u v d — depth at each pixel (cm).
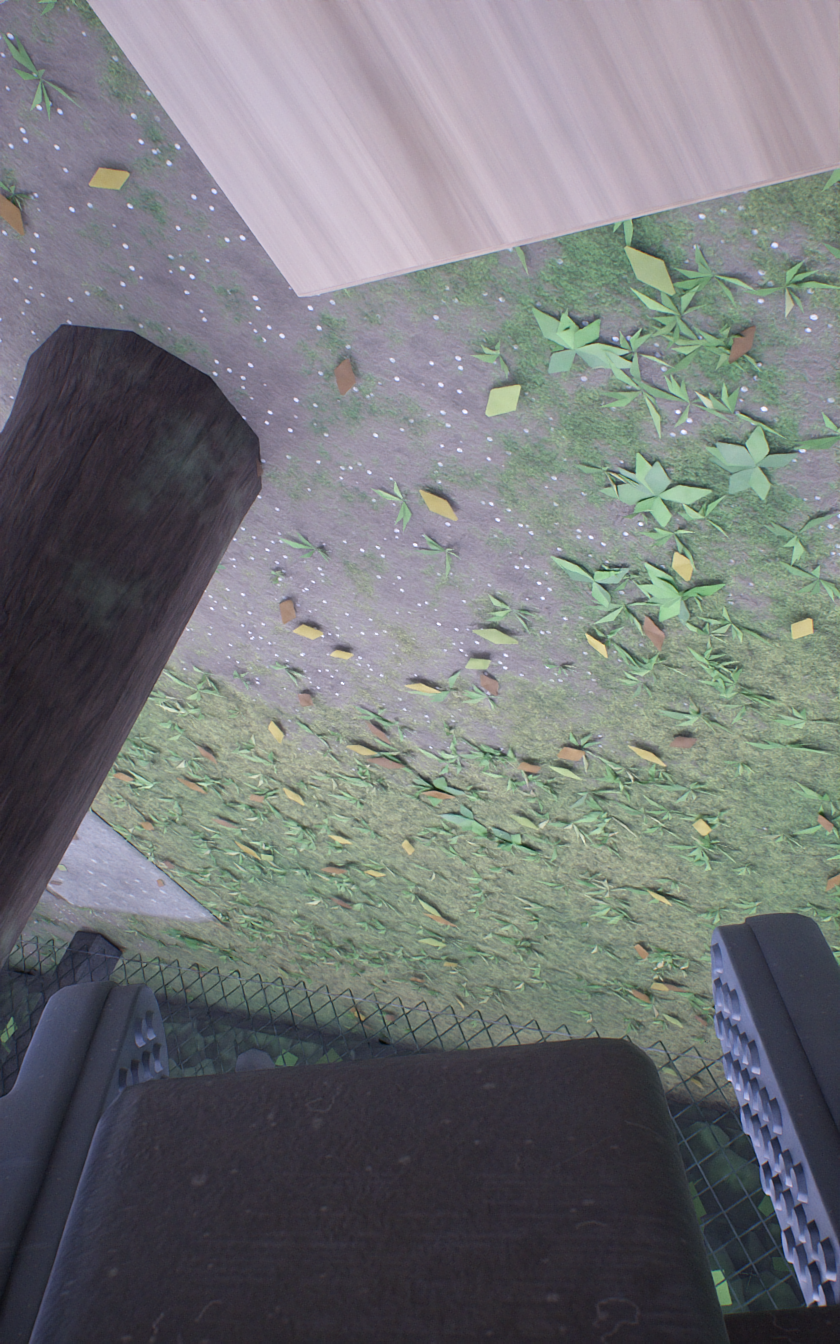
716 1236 266.3
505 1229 6.6
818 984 13.5
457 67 22.8
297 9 23.1
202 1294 6.5
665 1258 6.4
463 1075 7.7
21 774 139.3
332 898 275.8
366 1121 7.5
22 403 161.5
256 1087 7.9
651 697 175.0
